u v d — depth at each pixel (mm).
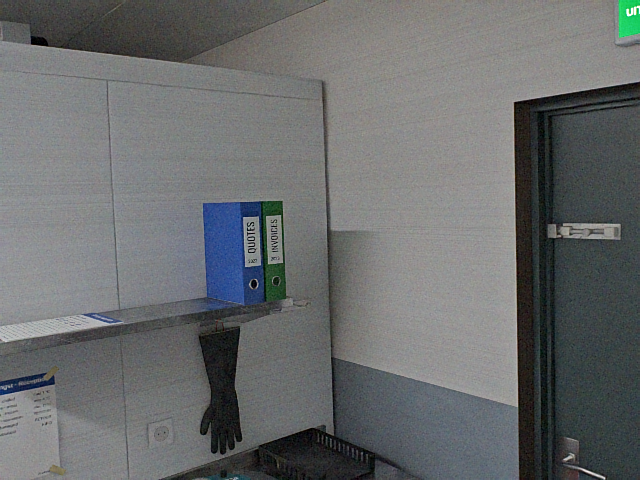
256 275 1923
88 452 1860
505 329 1855
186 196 2044
